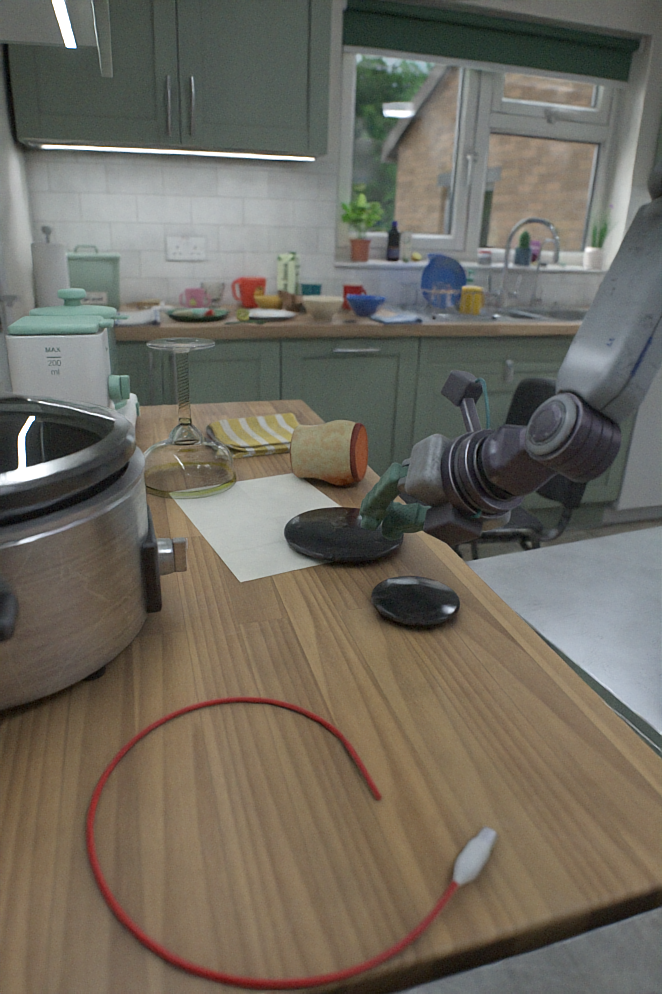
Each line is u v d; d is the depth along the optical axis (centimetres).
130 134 206.4
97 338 77.8
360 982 28.3
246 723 42.9
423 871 33.1
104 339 81.0
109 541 43.1
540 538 179.2
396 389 238.1
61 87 196.9
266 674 47.7
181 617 54.2
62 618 41.2
